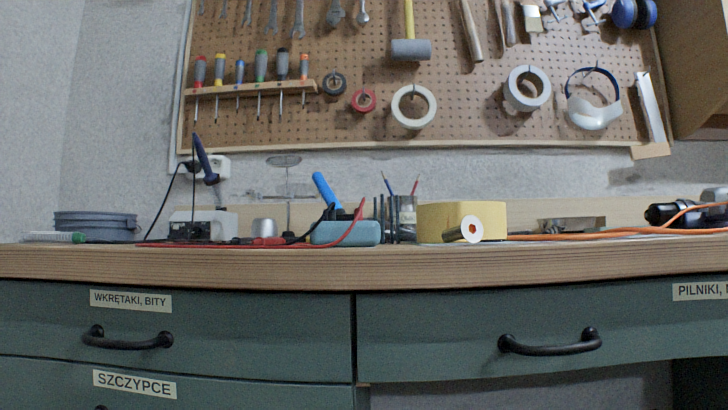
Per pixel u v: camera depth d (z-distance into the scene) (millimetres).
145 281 383
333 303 402
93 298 414
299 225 1011
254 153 1061
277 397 394
